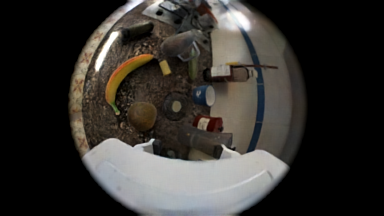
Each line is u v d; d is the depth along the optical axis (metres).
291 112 0.120
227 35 0.387
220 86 0.466
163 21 0.185
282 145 0.131
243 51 0.330
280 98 0.185
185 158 0.371
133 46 0.152
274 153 0.158
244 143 0.328
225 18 0.343
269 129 0.228
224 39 0.414
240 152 0.331
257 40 0.223
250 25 0.205
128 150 0.051
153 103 0.243
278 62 0.157
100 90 0.105
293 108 0.103
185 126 0.330
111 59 0.111
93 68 0.069
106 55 0.091
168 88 0.278
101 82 0.104
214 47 0.485
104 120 0.120
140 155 0.052
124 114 0.173
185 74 0.328
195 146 0.262
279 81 0.181
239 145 0.347
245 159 0.050
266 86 0.255
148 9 0.100
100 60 0.080
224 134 0.236
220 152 0.093
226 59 0.429
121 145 0.053
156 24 0.174
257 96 0.303
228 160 0.056
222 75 0.335
